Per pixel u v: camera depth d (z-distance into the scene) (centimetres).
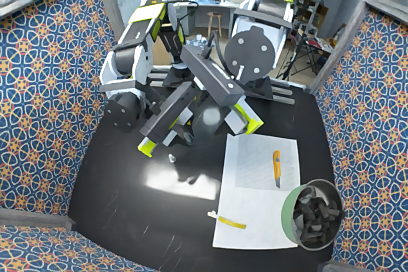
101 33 44.3
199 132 57.3
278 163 50.0
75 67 37.8
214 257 35.9
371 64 26.7
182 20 221.9
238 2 191.6
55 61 27.4
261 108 63.7
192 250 37.0
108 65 19.2
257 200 44.9
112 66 19.5
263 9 14.5
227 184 47.7
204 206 44.1
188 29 239.7
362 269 14.3
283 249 36.0
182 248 37.2
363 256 17.3
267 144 55.0
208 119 60.3
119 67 19.7
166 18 30.6
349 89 41.7
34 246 11.3
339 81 47.9
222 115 61.4
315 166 50.3
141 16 21.7
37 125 25.8
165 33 37.6
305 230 32.5
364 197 28.1
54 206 31.3
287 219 36.7
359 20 24.4
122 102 18.8
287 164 51.0
